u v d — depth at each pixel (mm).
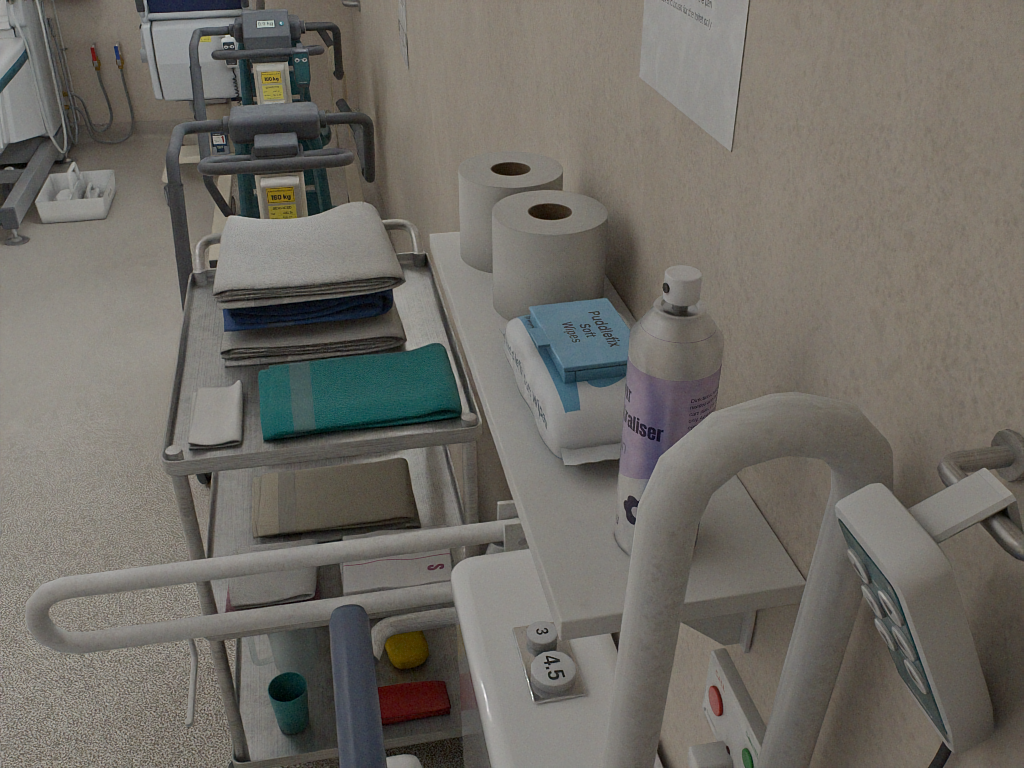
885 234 521
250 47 3458
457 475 2656
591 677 1083
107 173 4766
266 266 1743
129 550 2614
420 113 2617
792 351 642
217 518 1932
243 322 1717
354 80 5578
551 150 1230
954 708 430
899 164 501
